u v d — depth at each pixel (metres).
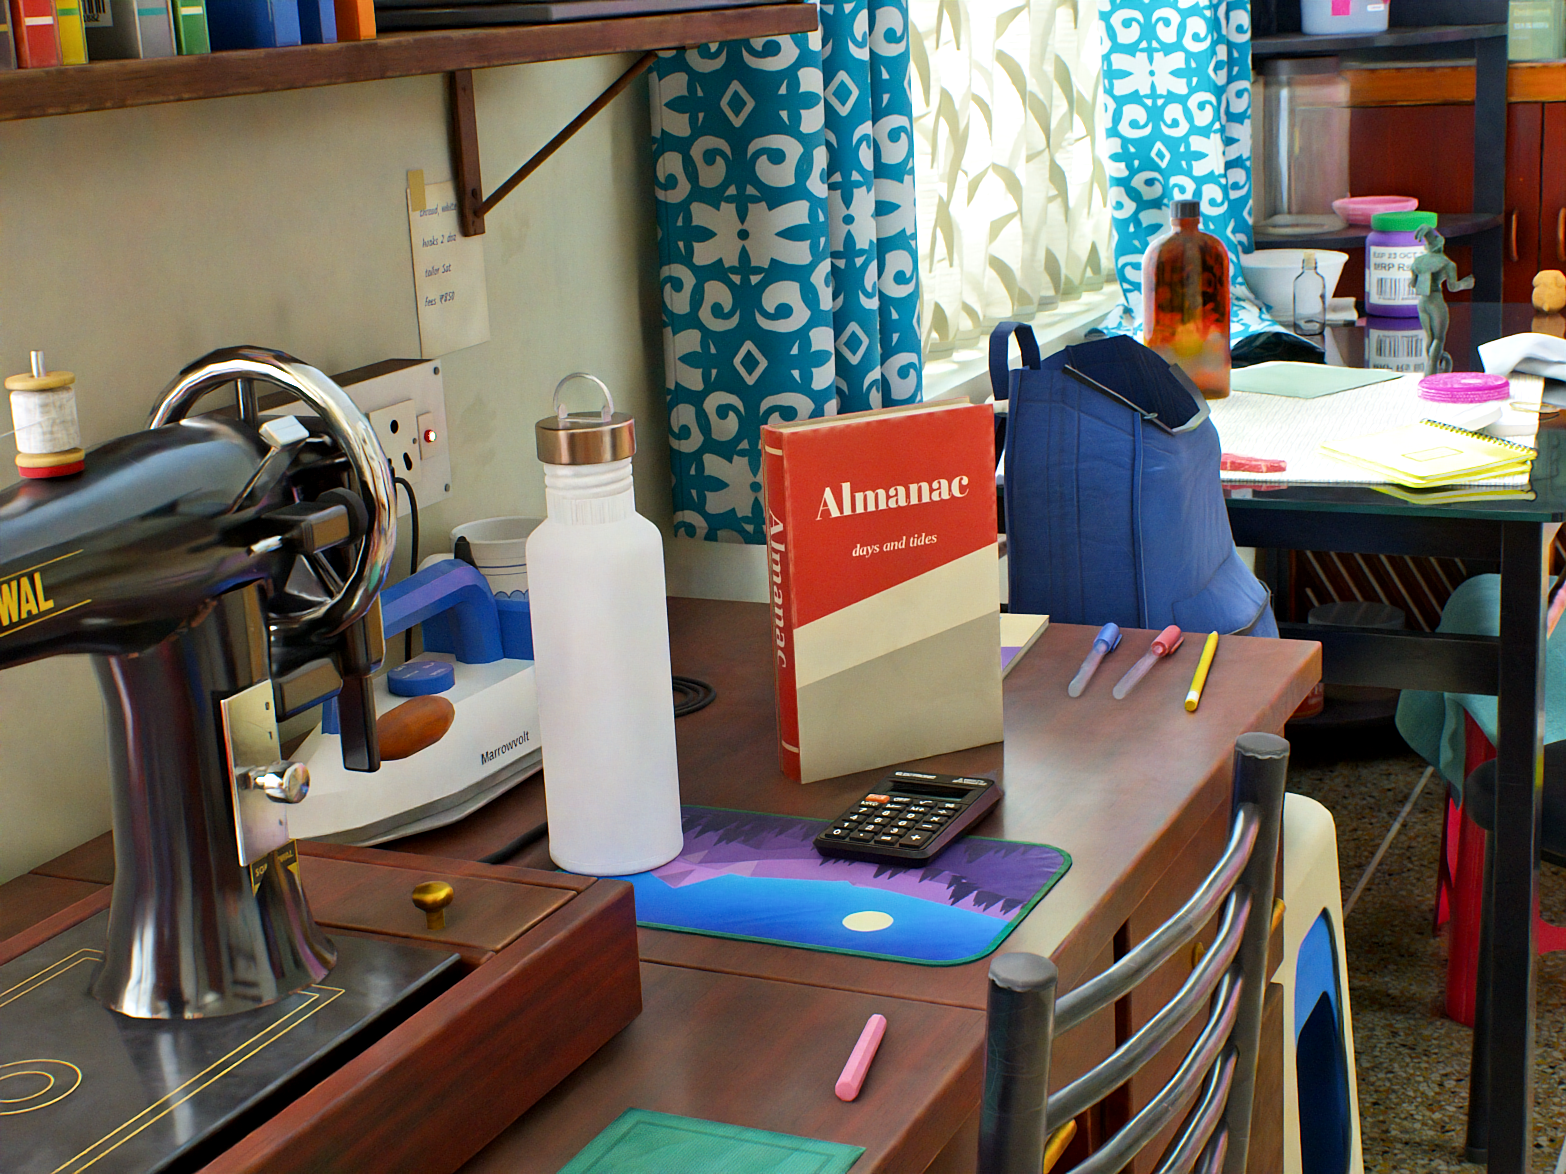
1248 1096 1.182
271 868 0.963
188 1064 0.902
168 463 0.912
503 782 1.399
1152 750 1.426
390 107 1.631
